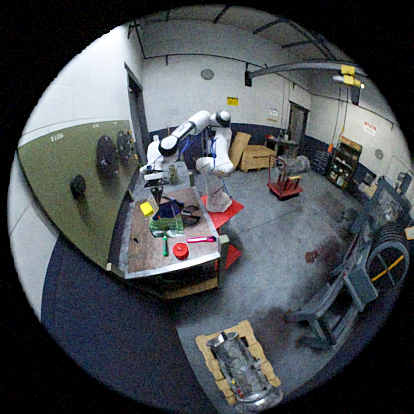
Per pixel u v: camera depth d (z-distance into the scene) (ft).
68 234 0.697
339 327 0.974
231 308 3.379
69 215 0.764
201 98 7.153
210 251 1.992
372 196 2.907
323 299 1.823
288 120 10.343
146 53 2.753
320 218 6.228
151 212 2.642
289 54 3.779
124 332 0.882
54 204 0.525
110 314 0.880
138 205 2.927
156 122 7.369
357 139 5.286
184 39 2.621
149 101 5.976
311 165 13.574
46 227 0.399
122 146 2.458
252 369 0.980
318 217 6.307
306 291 3.340
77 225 0.889
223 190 8.505
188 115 7.882
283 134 11.557
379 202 2.284
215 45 3.556
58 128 0.400
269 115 9.559
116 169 2.109
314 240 5.104
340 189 9.269
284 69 3.254
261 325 2.758
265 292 3.691
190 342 2.416
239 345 1.658
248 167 10.389
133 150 3.560
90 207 1.234
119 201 2.312
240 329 2.560
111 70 0.969
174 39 2.410
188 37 2.516
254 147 11.480
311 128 10.975
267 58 4.672
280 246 5.129
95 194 1.403
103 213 1.584
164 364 0.991
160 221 2.148
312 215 6.474
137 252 1.929
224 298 3.678
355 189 7.655
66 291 0.410
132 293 1.735
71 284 0.526
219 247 1.819
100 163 1.448
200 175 10.264
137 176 4.209
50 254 0.381
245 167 10.218
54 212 0.518
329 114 7.259
